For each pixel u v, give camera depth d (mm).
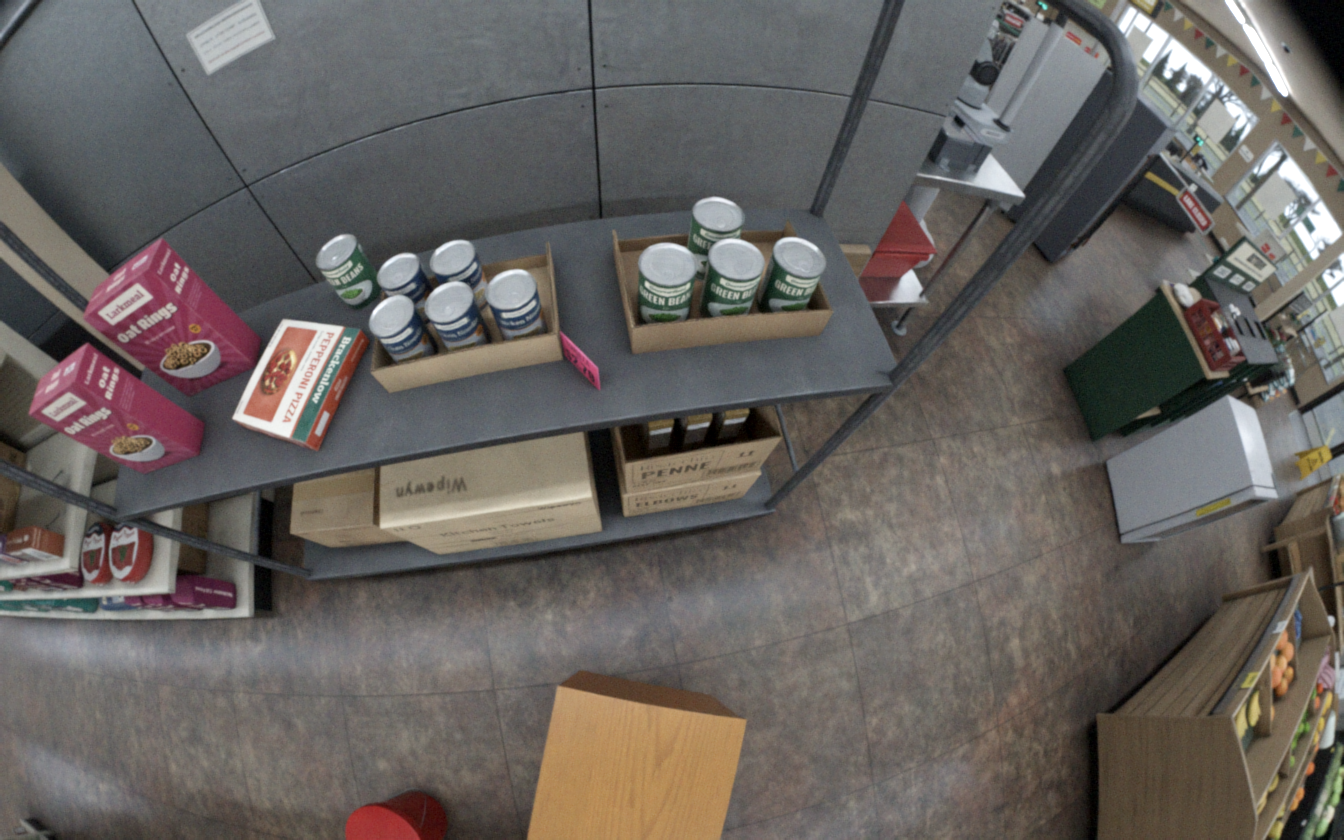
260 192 673
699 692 1404
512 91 671
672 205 1029
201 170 550
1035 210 303
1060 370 1883
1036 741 1294
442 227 950
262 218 735
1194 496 1106
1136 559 1541
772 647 1453
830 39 609
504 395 618
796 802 1276
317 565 1256
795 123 816
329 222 825
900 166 928
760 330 631
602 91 709
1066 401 1819
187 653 1324
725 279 552
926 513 1610
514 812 1252
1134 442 1766
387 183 788
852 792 1280
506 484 985
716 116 794
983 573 1533
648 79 695
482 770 1295
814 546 1565
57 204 361
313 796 1201
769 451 1030
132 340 437
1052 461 1702
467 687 1386
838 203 1060
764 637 1464
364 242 917
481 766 1300
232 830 1087
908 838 1205
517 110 714
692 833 833
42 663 1129
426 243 982
